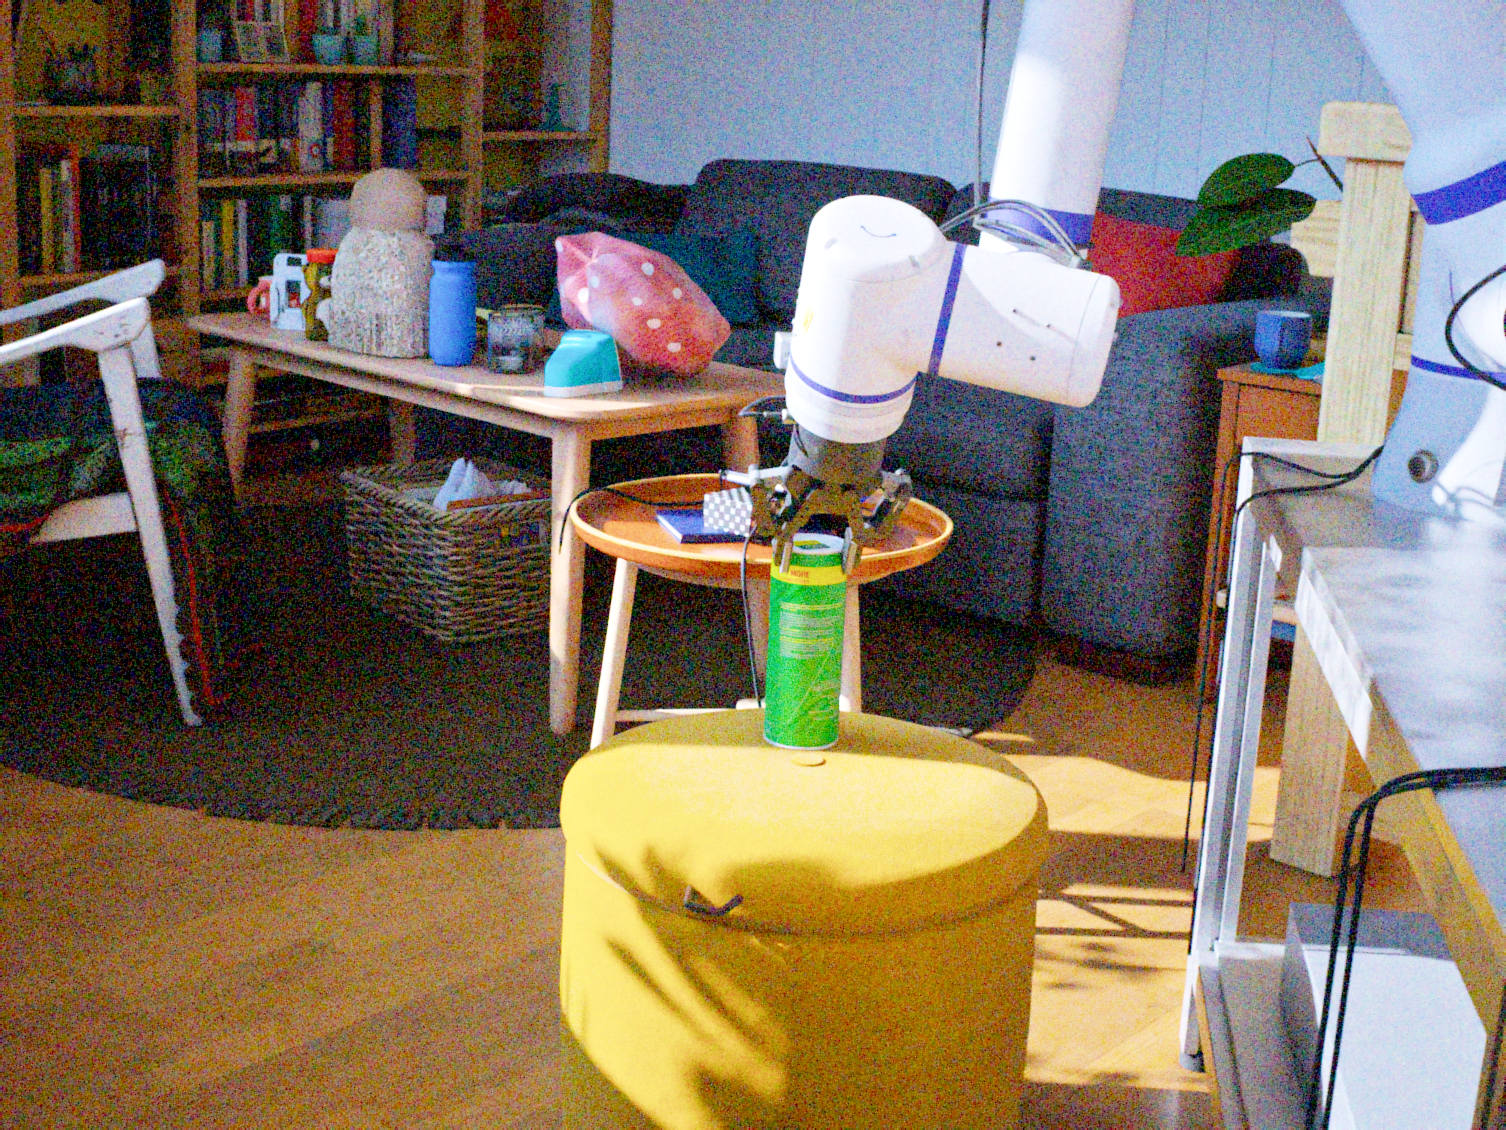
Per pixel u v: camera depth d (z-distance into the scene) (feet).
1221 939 6.459
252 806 8.580
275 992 6.890
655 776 5.422
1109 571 10.721
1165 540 10.509
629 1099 5.269
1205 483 10.552
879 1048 5.073
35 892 7.594
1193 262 11.897
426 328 10.452
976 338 4.719
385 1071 6.388
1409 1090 4.844
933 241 4.743
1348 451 6.011
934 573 11.572
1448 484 5.128
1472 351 5.082
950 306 4.708
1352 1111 4.737
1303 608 4.706
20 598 11.553
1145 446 10.451
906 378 4.934
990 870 5.111
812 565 5.510
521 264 14.148
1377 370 7.771
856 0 15.417
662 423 9.920
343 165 15.792
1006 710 10.275
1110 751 9.740
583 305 9.537
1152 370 10.359
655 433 12.899
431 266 10.461
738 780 5.402
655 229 15.178
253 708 9.815
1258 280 12.547
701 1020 5.085
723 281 14.069
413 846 8.231
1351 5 4.491
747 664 10.881
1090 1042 6.777
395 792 8.789
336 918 7.510
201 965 7.063
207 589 9.251
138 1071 6.298
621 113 17.275
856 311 4.734
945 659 11.117
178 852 8.050
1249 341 10.764
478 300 13.930
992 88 14.724
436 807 8.637
